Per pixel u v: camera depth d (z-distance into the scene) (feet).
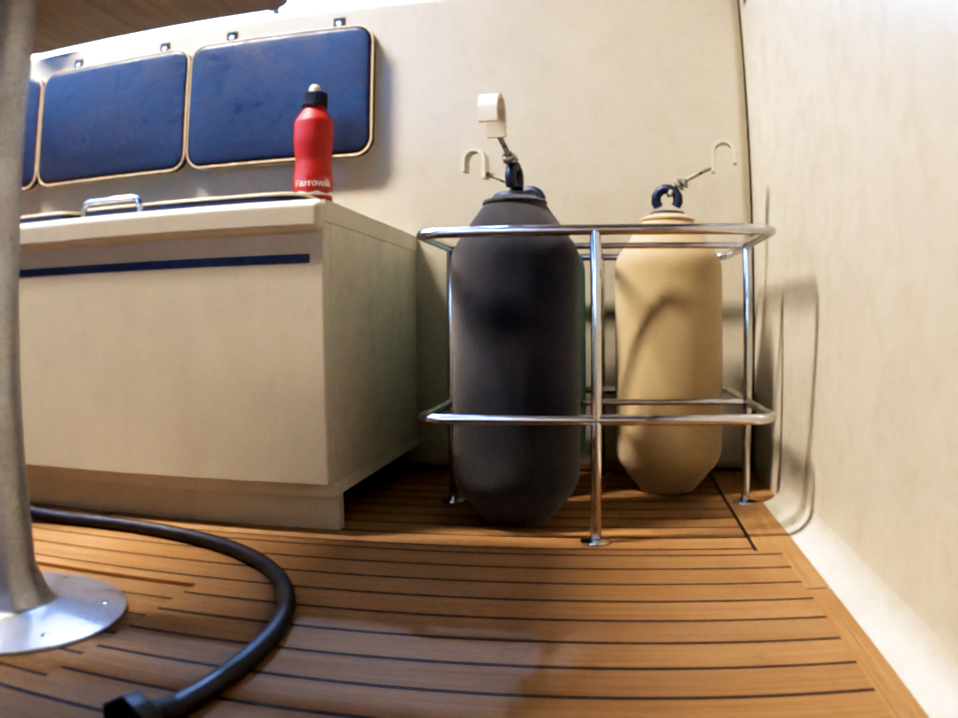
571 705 1.857
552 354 3.567
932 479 1.985
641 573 2.911
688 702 1.836
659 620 2.418
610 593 2.699
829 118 2.976
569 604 2.601
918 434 2.109
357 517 3.904
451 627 2.405
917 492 2.095
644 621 2.417
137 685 1.871
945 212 1.884
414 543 3.440
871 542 2.496
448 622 2.449
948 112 1.805
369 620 2.457
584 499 4.279
